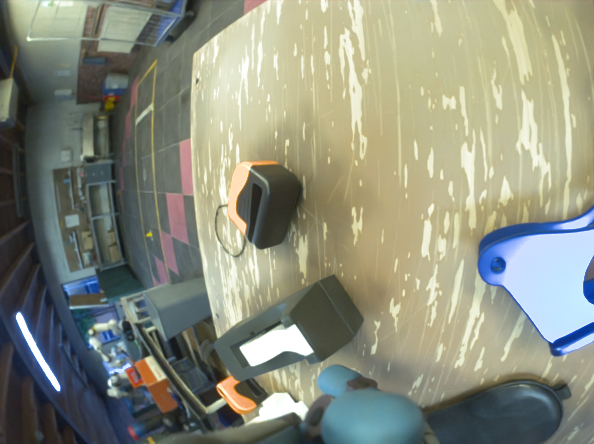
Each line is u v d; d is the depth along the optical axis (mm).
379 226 158
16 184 2464
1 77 1327
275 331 169
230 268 285
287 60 178
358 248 171
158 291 1695
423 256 142
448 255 131
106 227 5442
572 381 69
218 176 267
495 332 113
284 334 150
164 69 2158
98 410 3599
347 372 111
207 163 279
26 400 933
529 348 97
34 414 853
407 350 157
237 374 209
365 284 172
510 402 94
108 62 2895
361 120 151
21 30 944
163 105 2226
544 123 80
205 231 310
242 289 278
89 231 4821
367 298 173
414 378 155
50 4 955
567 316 59
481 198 113
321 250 192
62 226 4312
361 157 157
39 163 3575
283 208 182
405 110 132
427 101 122
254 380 320
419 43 114
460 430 117
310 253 200
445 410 132
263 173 167
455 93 110
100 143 4989
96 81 3415
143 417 4563
